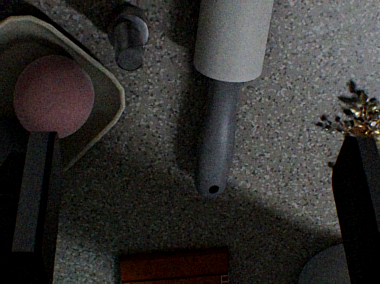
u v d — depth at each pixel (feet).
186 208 1.955
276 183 1.948
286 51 1.732
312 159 1.919
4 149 1.578
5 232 0.497
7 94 1.680
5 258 0.465
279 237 2.057
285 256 2.102
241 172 1.912
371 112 1.861
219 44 1.526
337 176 0.603
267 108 1.813
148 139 1.818
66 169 1.750
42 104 1.502
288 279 2.156
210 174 1.755
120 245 1.997
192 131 1.822
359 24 1.717
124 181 1.879
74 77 1.537
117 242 1.989
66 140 1.757
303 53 1.741
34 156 0.530
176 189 1.915
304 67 1.763
